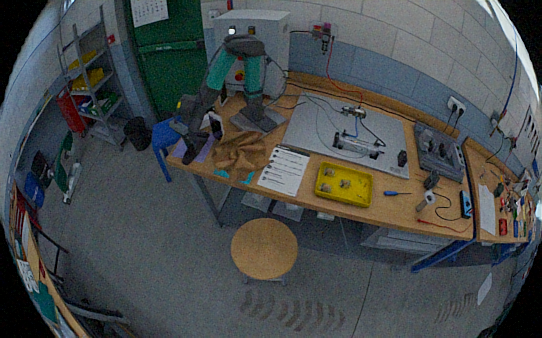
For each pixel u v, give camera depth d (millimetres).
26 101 726
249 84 811
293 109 1076
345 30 881
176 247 1483
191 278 1345
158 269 1351
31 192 1079
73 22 889
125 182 1807
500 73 427
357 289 1302
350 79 1107
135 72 1635
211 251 1489
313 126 990
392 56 884
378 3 674
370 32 832
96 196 1676
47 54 882
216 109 1033
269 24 727
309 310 1228
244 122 989
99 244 1370
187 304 1210
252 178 836
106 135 2045
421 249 868
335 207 767
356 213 750
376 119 1042
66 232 1324
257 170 858
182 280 1326
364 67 1012
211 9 960
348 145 894
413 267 1340
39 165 1332
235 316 1192
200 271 1387
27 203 996
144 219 1597
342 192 799
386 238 924
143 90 1859
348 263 1437
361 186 814
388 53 881
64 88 1738
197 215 1659
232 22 753
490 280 865
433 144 911
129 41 1352
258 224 1058
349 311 1197
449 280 1165
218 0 902
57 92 1647
